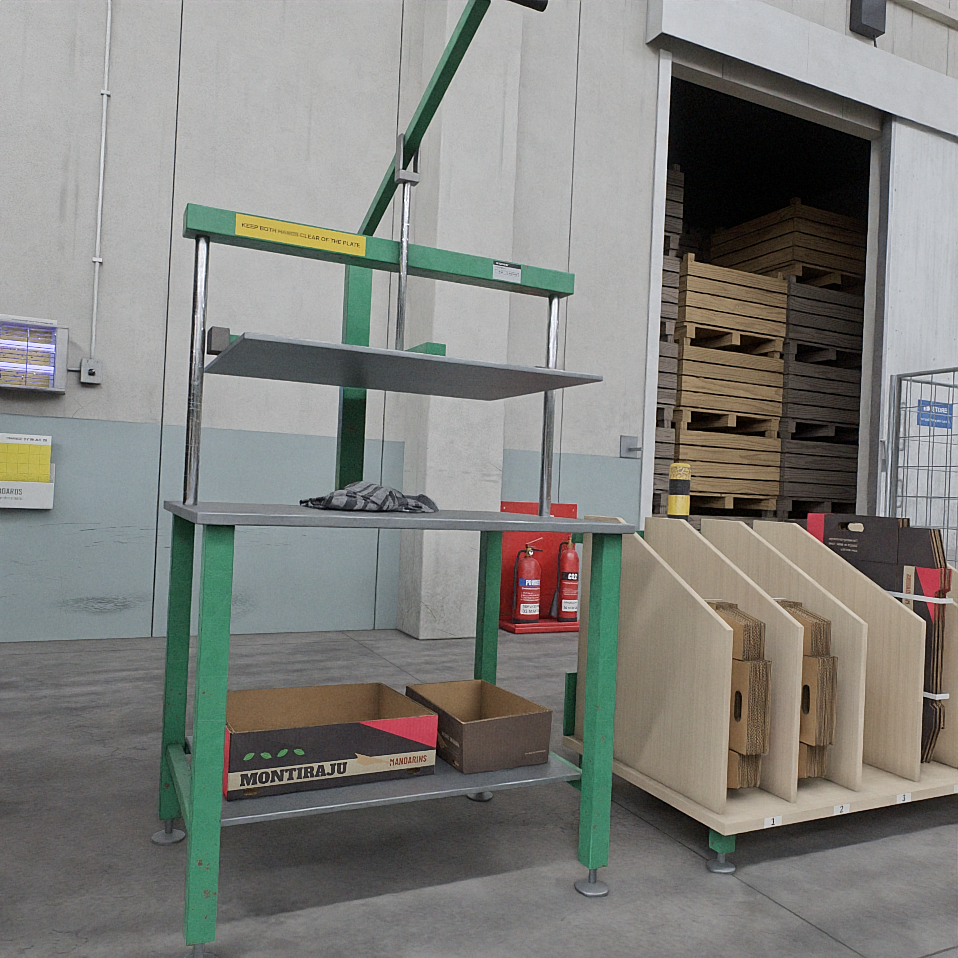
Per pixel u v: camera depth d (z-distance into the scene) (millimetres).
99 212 3877
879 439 6084
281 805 1424
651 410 5287
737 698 1828
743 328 7389
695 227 10964
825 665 1884
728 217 10623
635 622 2029
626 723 2044
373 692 1870
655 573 1967
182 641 1775
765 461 7501
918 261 6251
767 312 7512
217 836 1309
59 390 3717
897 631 2068
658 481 6975
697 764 1805
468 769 1620
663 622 1932
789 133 8143
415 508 1741
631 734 2023
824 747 1914
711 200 10051
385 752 1561
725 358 7305
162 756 1762
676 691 1879
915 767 2008
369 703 1864
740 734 1797
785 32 5553
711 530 2397
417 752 1591
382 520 1404
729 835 1750
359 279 1972
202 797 1298
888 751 2076
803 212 7689
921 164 6253
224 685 1311
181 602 1774
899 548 2145
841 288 8431
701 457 7176
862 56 5877
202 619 1296
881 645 2107
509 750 1665
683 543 2193
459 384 1797
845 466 7951
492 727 1645
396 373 1668
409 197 1701
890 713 2075
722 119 7909
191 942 1293
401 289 1695
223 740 1311
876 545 2208
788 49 5567
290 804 1430
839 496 7920
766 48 5481
